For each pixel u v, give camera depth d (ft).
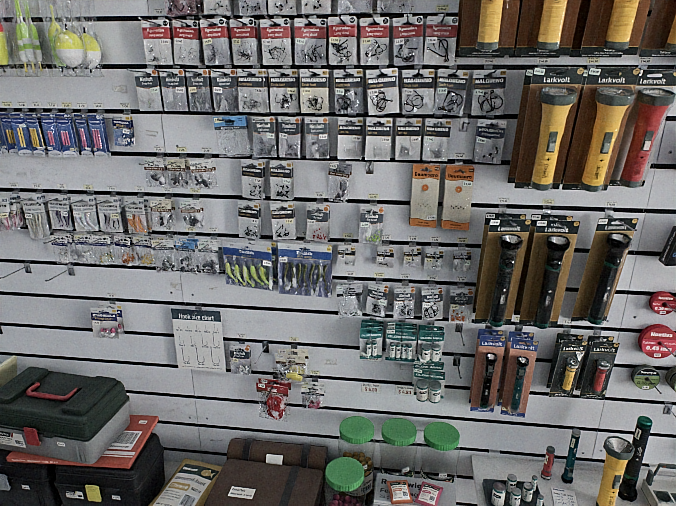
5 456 5.003
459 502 5.547
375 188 4.408
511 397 4.728
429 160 4.288
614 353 4.441
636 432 4.487
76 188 4.768
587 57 3.850
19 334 5.453
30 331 5.420
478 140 4.053
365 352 4.750
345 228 4.570
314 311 4.952
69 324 5.324
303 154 4.383
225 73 4.223
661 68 3.851
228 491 4.803
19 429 4.753
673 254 4.083
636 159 3.813
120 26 4.204
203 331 5.053
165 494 5.033
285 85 4.103
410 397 5.106
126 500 4.917
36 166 4.741
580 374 4.721
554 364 4.713
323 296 4.707
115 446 4.982
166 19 4.180
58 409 4.704
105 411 4.854
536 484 4.745
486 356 4.528
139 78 4.245
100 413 4.788
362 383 5.113
